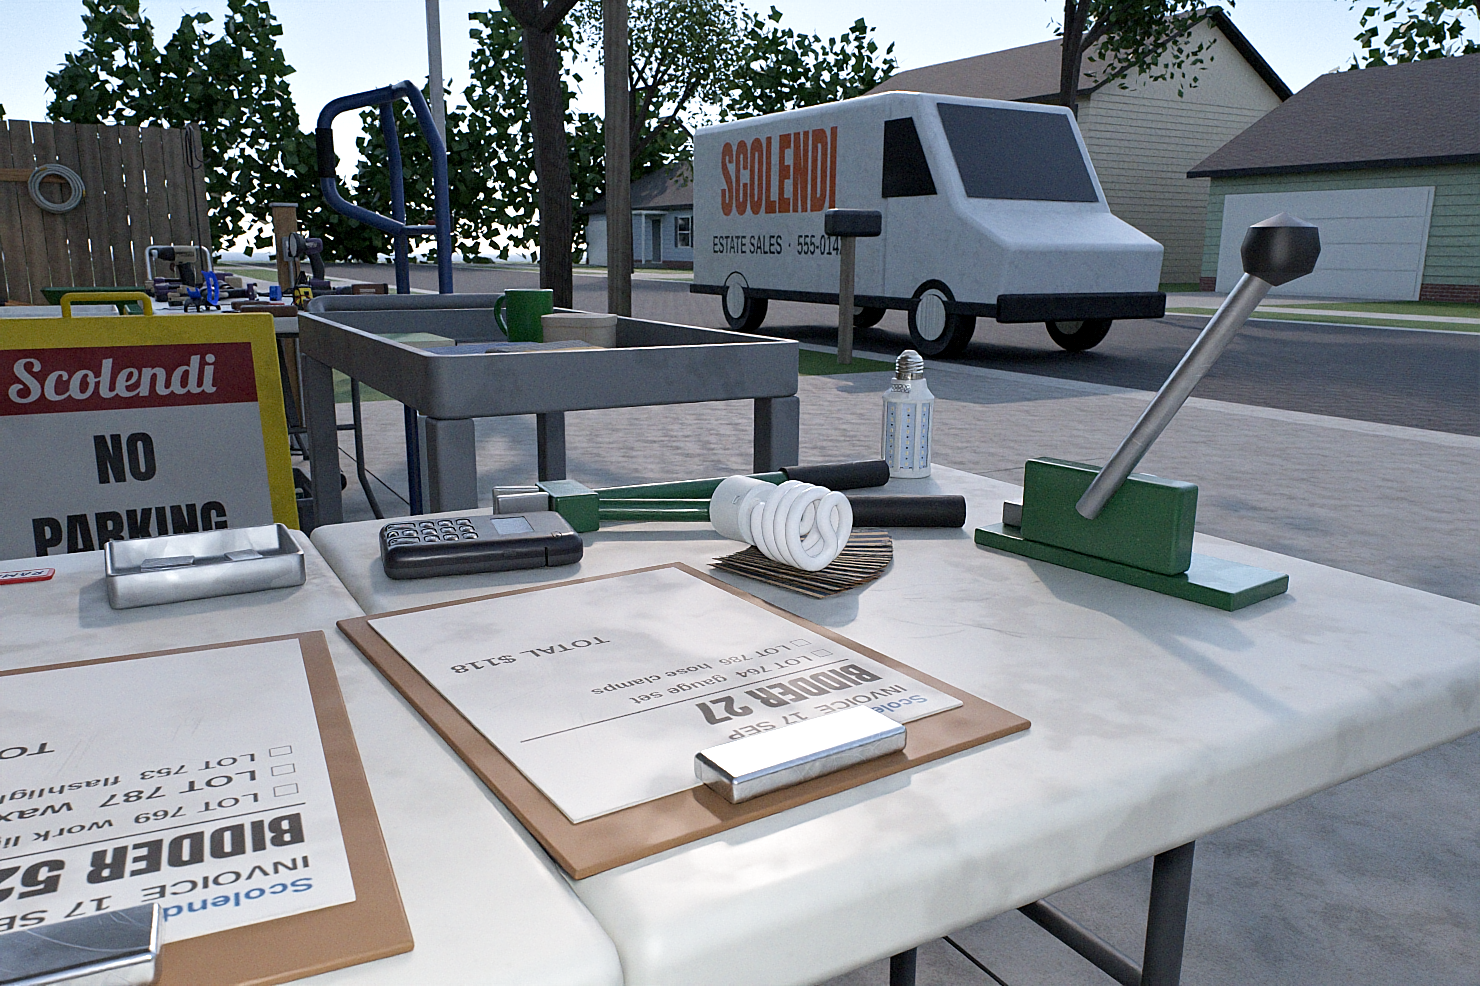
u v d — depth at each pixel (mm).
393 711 513
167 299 4067
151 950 314
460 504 1181
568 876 395
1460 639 621
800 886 379
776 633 605
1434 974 1494
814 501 731
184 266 3748
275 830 398
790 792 432
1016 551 785
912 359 1029
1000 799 436
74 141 8493
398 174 2317
